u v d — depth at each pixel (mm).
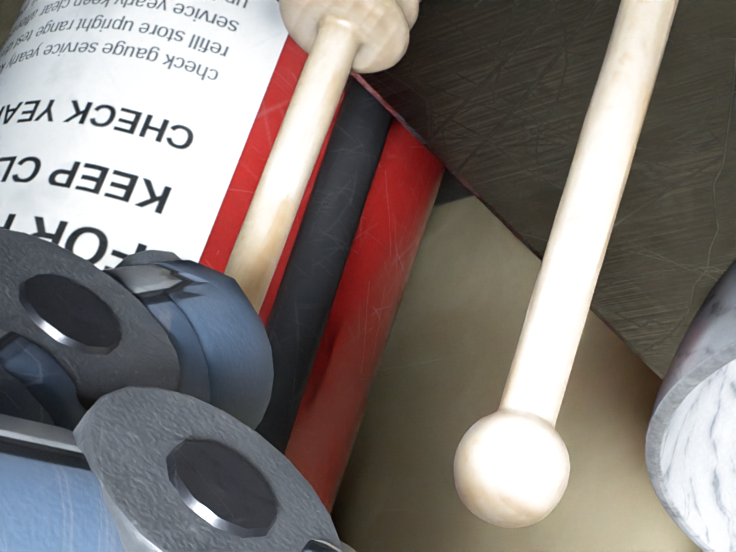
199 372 112
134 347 103
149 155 393
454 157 284
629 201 282
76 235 383
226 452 80
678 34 236
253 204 205
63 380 94
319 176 397
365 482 519
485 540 466
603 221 160
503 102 265
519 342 157
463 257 541
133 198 388
